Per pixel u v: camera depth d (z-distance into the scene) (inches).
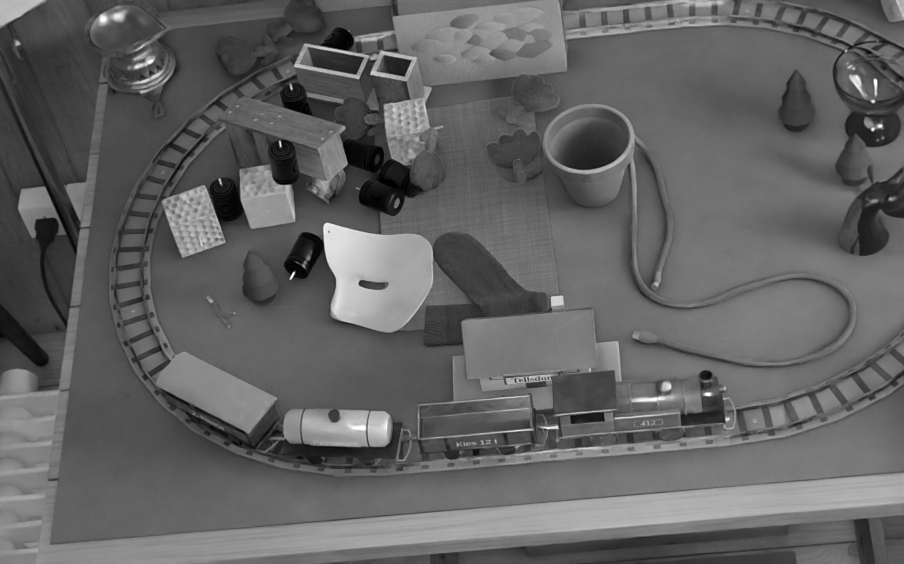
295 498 93.02
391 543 90.94
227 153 106.82
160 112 108.95
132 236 103.96
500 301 97.82
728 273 97.48
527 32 105.18
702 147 102.57
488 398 91.70
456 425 92.20
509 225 101.09
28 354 133.90
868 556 108.27
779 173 100.84
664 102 104.79
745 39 106.72
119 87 108.07
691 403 89.46
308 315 99.44
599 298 97.63
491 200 102.25
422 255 99.08
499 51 106.09
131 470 95.23
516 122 104.83
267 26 111.91
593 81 106.37
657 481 90.92
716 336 95.32
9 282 133.70
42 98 120.00
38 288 134.25
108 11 107.66
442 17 104.61
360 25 111.32
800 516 89.40
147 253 103.12
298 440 91.93
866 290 95.76
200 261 102.51
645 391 89.72
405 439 92.52
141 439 96.25
